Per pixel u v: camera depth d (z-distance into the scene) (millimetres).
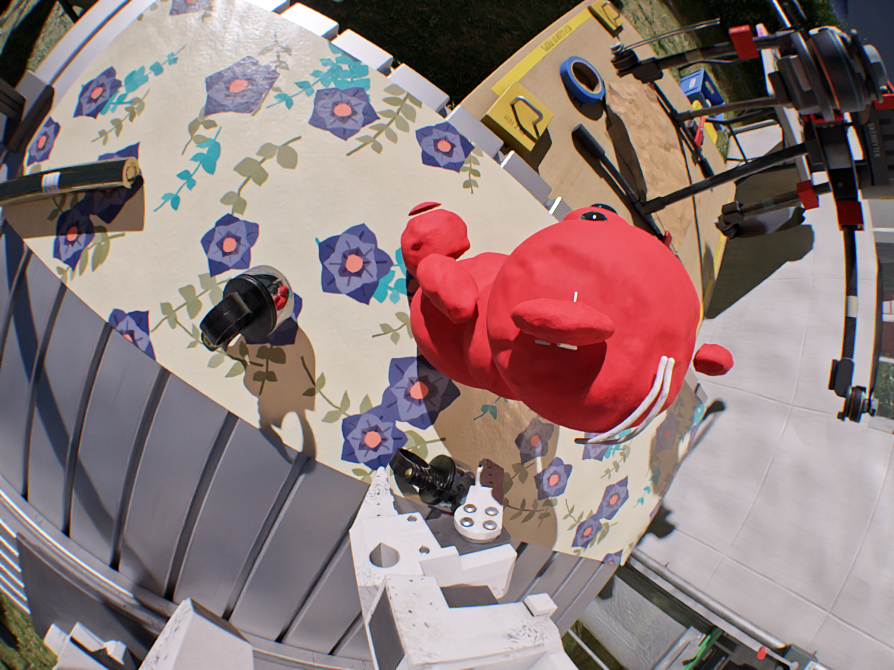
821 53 51
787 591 496
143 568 145
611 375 82
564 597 318
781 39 170
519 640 80
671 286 80
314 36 147
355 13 706
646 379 82
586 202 531
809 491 611
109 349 132
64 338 114
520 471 255
